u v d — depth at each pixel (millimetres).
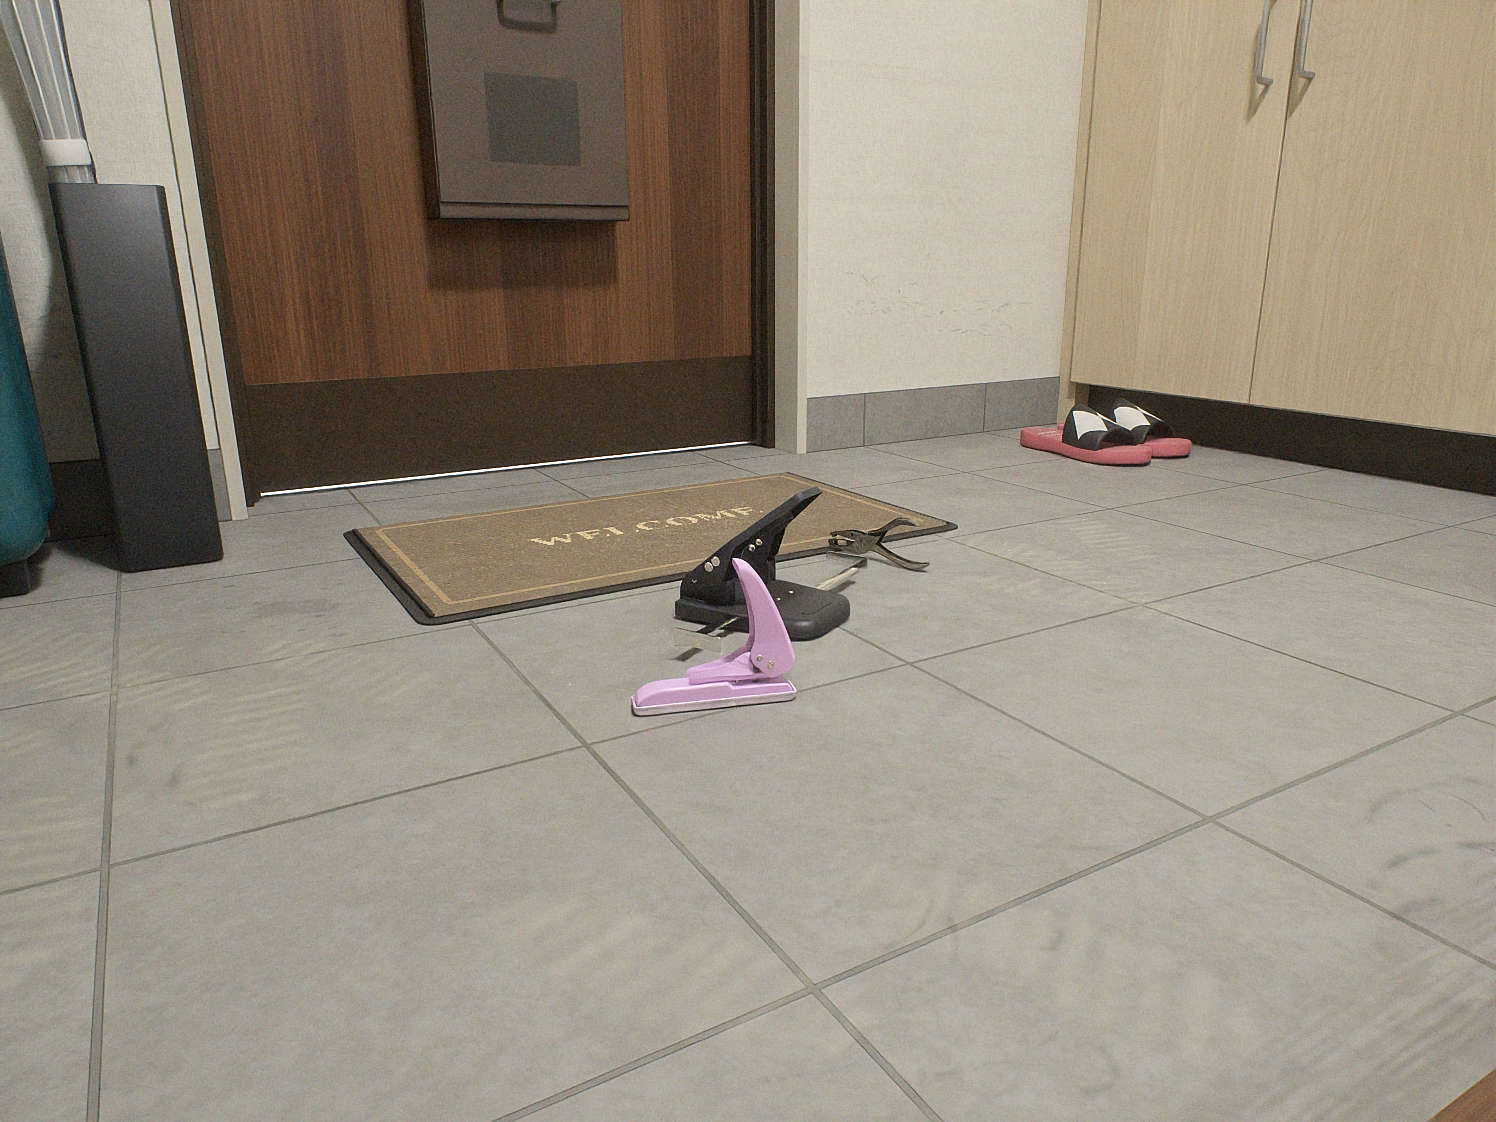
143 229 1082
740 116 1753
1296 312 1651
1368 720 774
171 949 524
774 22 1695
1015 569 1153
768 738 750
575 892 569
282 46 1388
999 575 1131
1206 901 558
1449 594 1060
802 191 1711
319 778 696
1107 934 531
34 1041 462
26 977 504
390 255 1521
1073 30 1932
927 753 726
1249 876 580
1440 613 1004
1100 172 1941
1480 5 1370
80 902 562
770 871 587
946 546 1246
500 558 1179
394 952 520
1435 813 644
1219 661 888
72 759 724
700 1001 485
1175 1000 484
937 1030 466
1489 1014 474
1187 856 600
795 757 721
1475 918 542
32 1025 472
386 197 1499
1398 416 1539
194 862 599
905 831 627
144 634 967
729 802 662
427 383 1592
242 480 1452
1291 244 1642
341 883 578
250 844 617
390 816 648
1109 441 1806
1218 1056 450
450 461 1640
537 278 1642
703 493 1501
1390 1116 418
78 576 1146
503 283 1616
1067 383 2114
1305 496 1494
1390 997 485
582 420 1738
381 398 1563
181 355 1128
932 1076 440
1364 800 660
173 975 504
